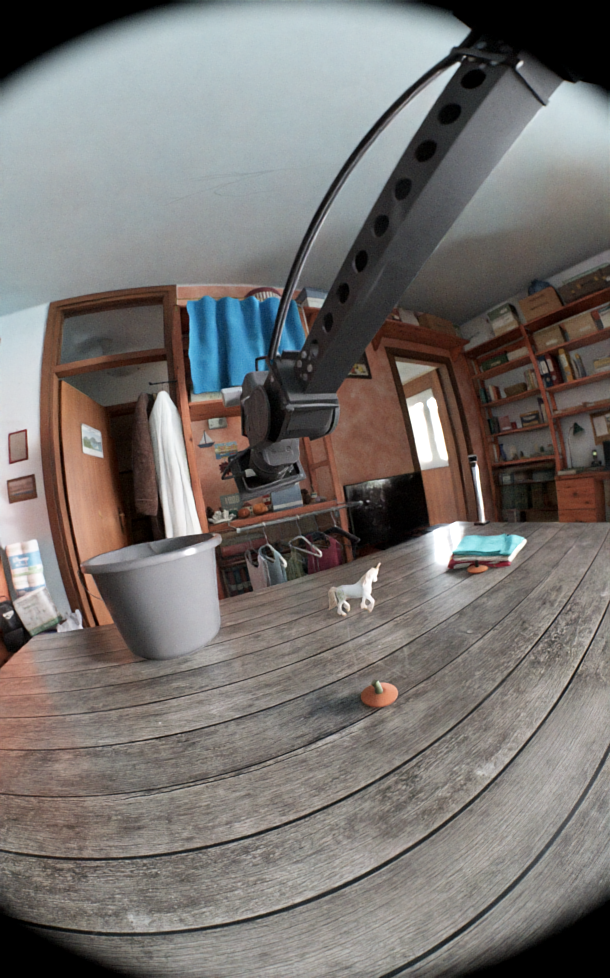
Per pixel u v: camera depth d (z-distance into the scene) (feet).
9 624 3.169
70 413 5.434
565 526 2.615
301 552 6.472
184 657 1.794
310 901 0.252
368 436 7.446
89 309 4.990
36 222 2.287
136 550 2.490
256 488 1.364
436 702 0.988
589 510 5.489
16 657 1.624
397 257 0.412
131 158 2.005
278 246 5.101
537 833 0.247
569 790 0.316
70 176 1.808
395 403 7.900
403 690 1.138
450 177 0.243
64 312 4.688
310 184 3.391
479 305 8.039
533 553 2.242
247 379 1.122
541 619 1.265
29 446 4.404
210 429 5.878
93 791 0.585
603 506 5.807
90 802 0.525
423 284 6.979
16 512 4.246
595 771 0.314
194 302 4.658
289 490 5.525
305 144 2.458
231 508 6.013
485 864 0.234
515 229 4.000
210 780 0.743
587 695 0.618
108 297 5.002
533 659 0.992
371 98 1.479
